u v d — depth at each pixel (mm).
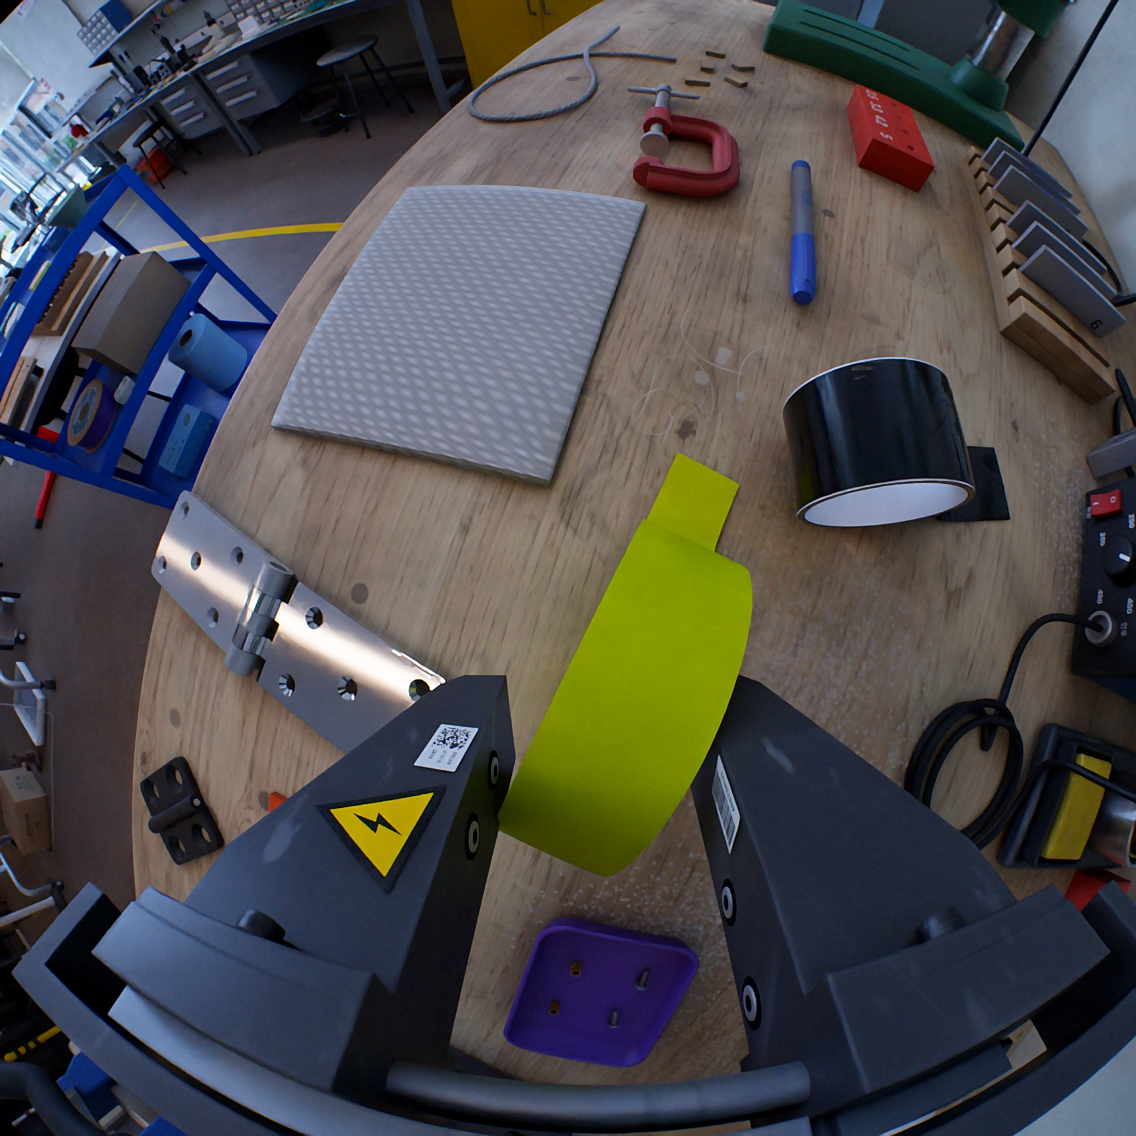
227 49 730
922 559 162
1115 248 184
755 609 163
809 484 130
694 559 93
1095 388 153
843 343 177
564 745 71
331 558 174
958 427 104
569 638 165
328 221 1316
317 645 162
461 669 166
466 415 174
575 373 174
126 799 1042
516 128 210
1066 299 145
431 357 179
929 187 194
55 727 1097
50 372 609
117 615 1139
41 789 1045
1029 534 160
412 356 179
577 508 172
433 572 171
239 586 168
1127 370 169
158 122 1125
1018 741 138
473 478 175
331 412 179
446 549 172
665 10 249
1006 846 131
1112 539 121
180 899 153
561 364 175
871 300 180
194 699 169
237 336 1127
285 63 992
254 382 190
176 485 1063
